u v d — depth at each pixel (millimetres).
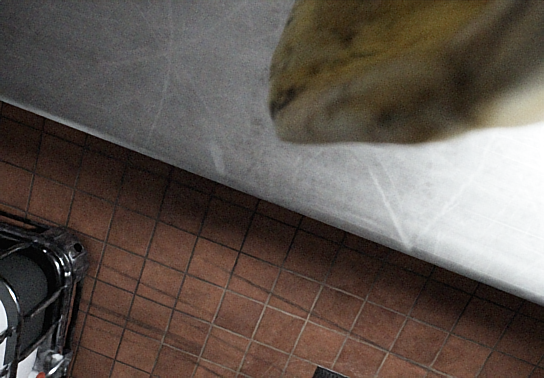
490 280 156
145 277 1213
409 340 1158
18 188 1189
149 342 1272
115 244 1197
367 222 155
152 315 1245
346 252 1113
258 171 155
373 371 1198
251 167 155
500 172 144
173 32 146
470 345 1138
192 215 1142
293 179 155
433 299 1117
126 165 1128
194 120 153
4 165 1175
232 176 157
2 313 892
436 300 1116
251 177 156
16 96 160
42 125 1129
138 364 1299
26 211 1206
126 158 1123
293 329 1196
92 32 150
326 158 151
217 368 1265
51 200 1186
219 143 155
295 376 1237
